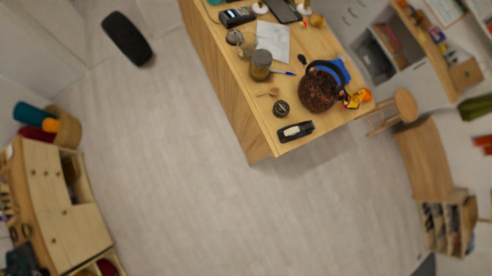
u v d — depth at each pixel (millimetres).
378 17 1278
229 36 720
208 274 1451
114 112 1572
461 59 860
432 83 1050
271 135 712
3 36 544
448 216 1267
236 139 1635
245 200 1571
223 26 767
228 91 1021
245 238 1525
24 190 669
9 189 628
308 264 1531
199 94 1664
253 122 802
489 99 677
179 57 1701
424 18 909
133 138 1558
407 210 1694
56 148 1085
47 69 1139
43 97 1367
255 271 1488
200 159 1586
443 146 1351
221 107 1663
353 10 1439
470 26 633
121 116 1574
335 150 1702
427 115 1478
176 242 1469
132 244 1425
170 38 1726
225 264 1477
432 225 1620
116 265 1315
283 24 797
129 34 1160
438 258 1609
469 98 891
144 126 1582
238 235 1524
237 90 816
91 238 1111
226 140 1627
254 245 1522
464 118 989
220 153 1607
